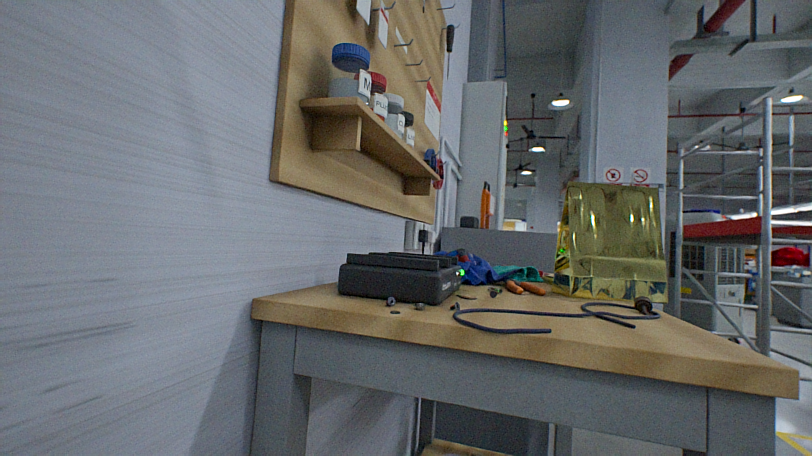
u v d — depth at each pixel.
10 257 0.238
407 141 0.804
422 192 1.015
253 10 0.441
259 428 0.447
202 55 0.373
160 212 0.337
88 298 0.283
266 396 0.447
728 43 4.465
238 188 0.431
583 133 4.532
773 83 6.415
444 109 1.611
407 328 0.396
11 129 0.235
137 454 0.328
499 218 2.000
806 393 2.736
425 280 0.486
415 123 1.105
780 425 2.157
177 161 0.352
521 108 10.354
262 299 0.450
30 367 0.251
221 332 0.417
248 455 0.472
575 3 4.671
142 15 0.313
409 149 0.739
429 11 1.203
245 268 0.449
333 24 0.597
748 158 11.562
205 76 0.378
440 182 1.384
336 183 0.634
